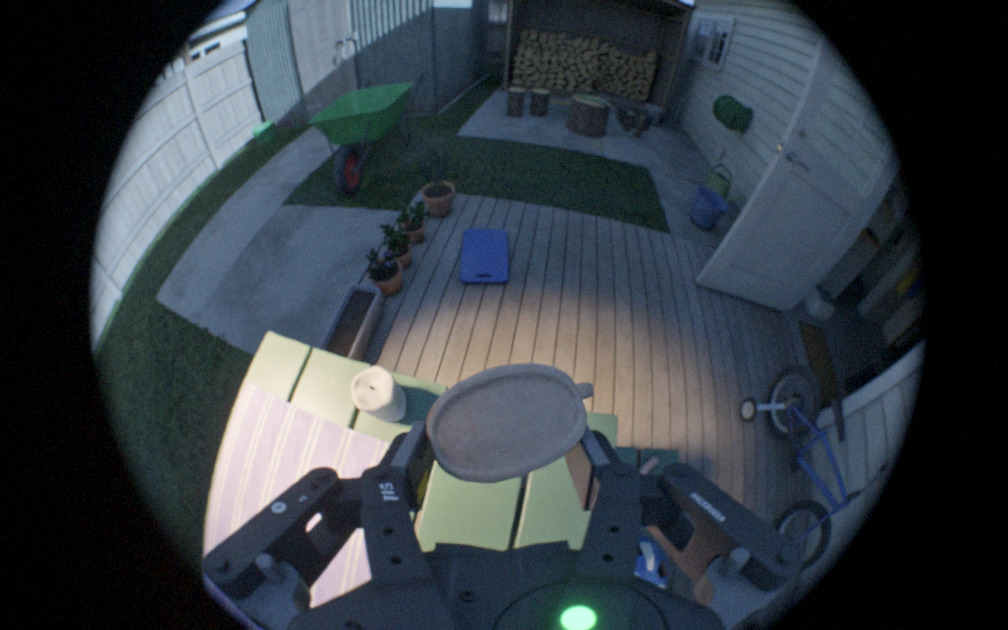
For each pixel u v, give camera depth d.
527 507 0.381
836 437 0.809
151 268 1.466
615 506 0.058
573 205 1.961
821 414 0.981
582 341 1.371
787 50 0.991
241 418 0.396
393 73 2.505
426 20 1.974
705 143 2.838
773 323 1.502
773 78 1.334
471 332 1.369
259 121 2.935
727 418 1.151
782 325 1.497
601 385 1.249
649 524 0.071
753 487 0.929
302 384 0.459
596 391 1.233
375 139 1.809
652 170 2.426
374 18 1.902
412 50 2.271
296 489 0.060
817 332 1.473
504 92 3.521
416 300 1.447
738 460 1.022
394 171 2.132
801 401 0.952
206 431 0.880
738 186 2.218
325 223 1.761
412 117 2.834
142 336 1.073
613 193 2.101
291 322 1.319
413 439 0.102
